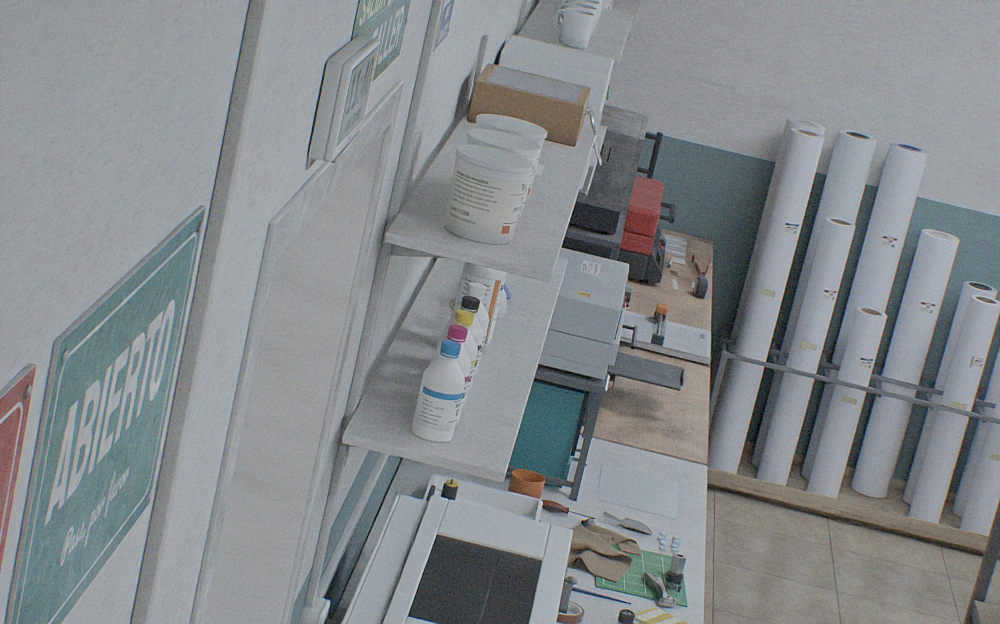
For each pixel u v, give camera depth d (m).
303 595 4.063
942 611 8.131
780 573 8.132
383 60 3.289
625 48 8.916
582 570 5.359
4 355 1.522
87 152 1.620
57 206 1.570
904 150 8.691
